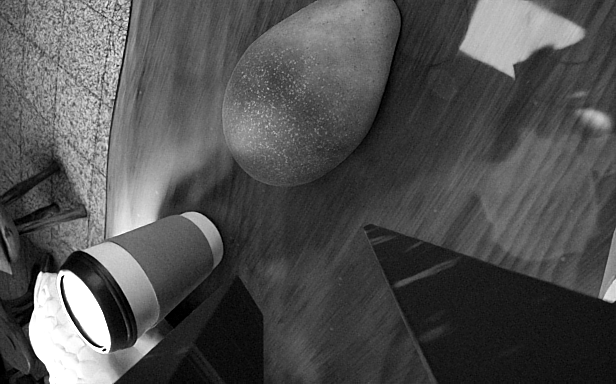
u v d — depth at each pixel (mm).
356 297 281
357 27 198
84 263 245
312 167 218
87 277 239
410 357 275
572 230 201
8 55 1894
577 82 181
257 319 83
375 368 293
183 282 284
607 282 131
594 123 182
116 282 242
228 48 269
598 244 196
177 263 281
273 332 332
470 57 201
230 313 74
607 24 166
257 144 211
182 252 287
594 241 197
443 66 209
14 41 1828
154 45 300
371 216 256
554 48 181
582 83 180
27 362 1865
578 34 174
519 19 185
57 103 1768
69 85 1681
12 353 1975
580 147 188
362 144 245
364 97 206
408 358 276
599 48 171
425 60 213
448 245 238
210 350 65
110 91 1551
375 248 68
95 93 1603
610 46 169
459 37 201
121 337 244
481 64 200
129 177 362
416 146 229
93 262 245
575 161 191
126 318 243
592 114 181
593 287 203
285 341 329
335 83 198
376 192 250
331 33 198
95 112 1638
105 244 267
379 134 238
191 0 272
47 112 1835
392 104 229
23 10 1717
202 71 285
